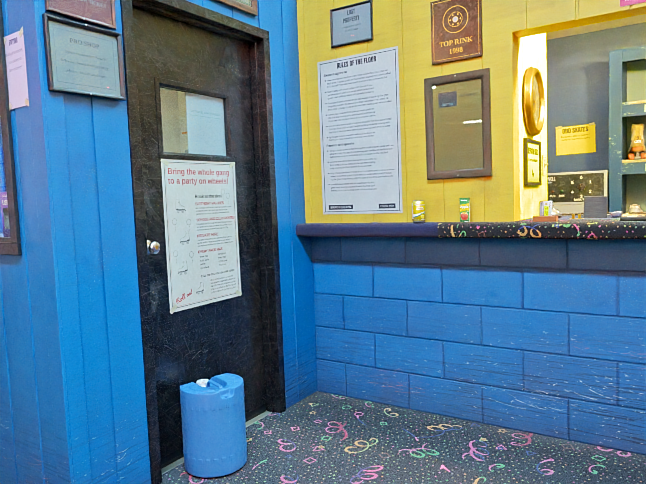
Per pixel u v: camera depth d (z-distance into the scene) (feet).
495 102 8.366
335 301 10.525
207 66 8.680
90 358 6.686
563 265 8.209
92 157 6.686
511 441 8.423
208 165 8.712
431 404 9.594
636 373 7.793
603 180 12.416
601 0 7.473
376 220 9.666
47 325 6.427
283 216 9.934
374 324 10.092
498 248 8.722
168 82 8.003
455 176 8.739
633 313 7.751
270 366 9.858
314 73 10.122
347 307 10.386
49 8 6.116
